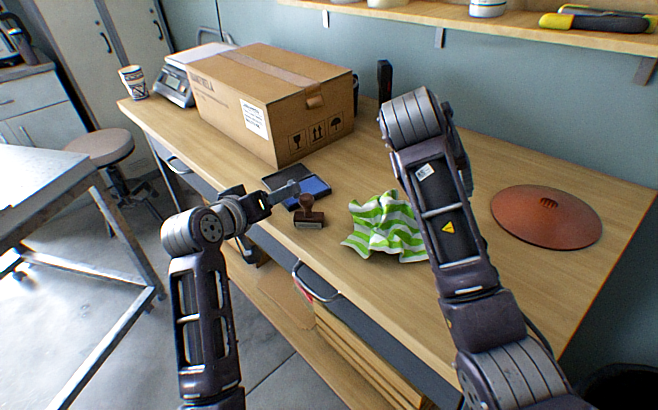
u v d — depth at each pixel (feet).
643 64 2.115
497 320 1.208
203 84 3.309
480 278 1.236
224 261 1.642
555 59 2.455
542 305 1.755
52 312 5.526
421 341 1.662
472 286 1.237
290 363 4.583
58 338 5.155
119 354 4.879
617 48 1.812
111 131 6.426
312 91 2.760
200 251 1.560
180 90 4.016
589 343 3.321
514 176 2.576
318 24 4.003
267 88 2.774
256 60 3.347
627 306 2.890
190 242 1.532
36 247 6.743
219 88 3.059
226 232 1.747
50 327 5.314
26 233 3.464
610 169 2.520
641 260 2.649
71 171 3.821
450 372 1.568
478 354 1.203
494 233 2.157
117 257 6.354
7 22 6.283
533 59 2.556
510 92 2.784
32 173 3.769
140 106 4.206
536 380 1.106
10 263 5.925
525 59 2.595
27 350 5.044
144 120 3.882
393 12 2.677
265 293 4.673
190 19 6.316
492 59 2.769
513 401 1.088
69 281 6.001
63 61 6.197
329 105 2.946
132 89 4.221
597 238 2.034
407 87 3.497
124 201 6.881
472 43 2.826
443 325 1.716
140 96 4.292
